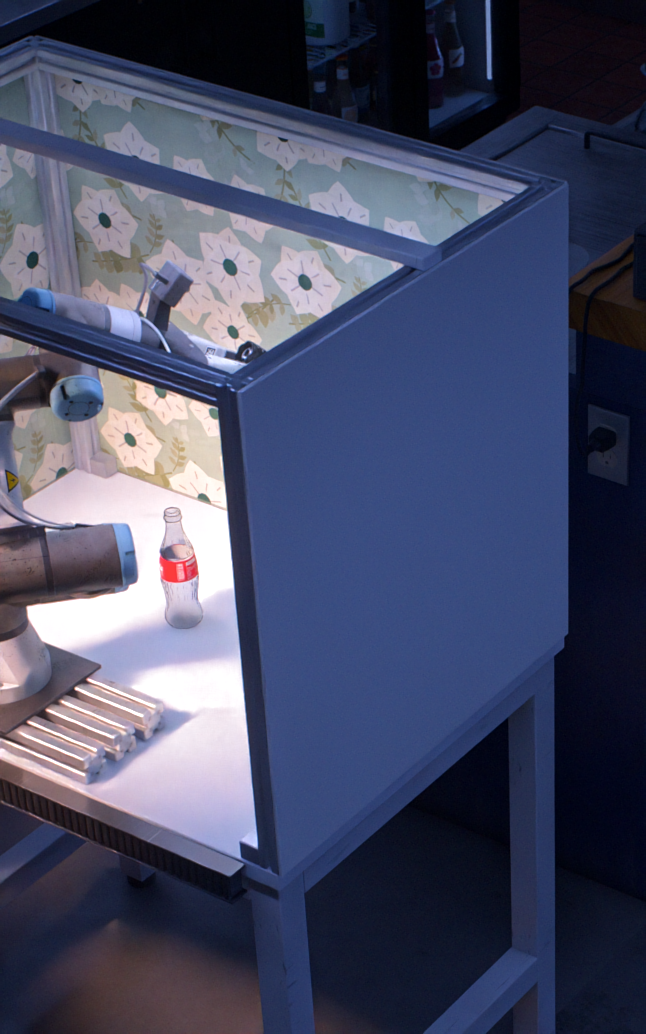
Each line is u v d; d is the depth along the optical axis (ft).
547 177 10.360
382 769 10.611
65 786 10.699
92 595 10.613
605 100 22.912
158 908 14.015
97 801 10.616
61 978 13.553
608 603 13.096
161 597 11.816
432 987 13.534
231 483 9.190
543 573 11.230
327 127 10.725
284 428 9.209
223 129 11.158
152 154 11.463
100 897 14.082
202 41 17.906
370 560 9.994
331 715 10.131
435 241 10.844
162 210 11.610
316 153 10.945
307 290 11.386
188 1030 13.248
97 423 12.603
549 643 11.498
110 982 13.533
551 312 10.538
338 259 11.191
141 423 12.430
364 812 10.643
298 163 11.028
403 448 9.927
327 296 11.340
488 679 11.127
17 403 9.880
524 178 10.373
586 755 13.760
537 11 24.596
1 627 10.733
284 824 10.105
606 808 13.889
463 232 9.948
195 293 11.772
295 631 9.711
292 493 9.389
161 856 10.419
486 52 21.342
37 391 9.860
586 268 12.373
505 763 14.138
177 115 11.260
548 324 10.550
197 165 11.351
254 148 11.119
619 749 13.601
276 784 9.957
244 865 10.304
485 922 13.956
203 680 11.296
